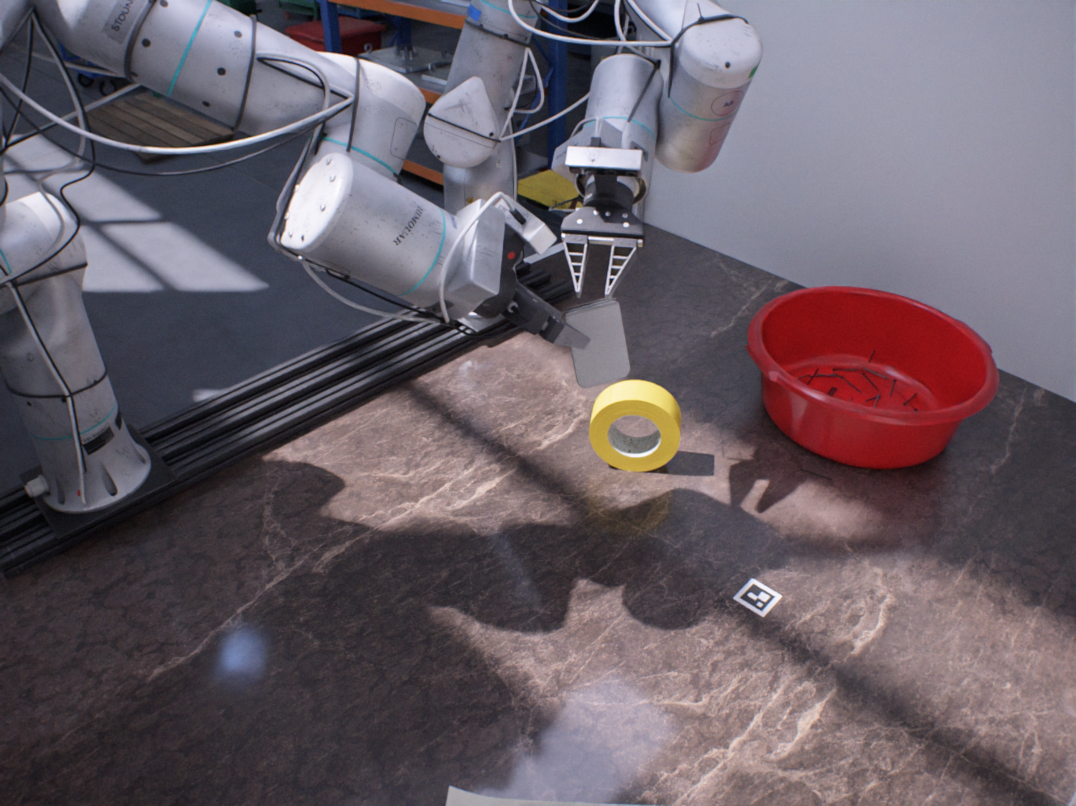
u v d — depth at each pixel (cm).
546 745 91.1
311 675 98.4
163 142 469.8
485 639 102.8
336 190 72.8
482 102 129.6
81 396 108.5
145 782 86.7
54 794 85.0
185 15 73.5
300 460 130.3
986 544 114.8
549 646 101.9
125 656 100.0
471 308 85.1
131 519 119.5
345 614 105.9
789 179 167.2
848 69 148.1
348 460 130.3
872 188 154.7
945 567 111.4
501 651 101.4
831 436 124.9
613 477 127.0
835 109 153.4
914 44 137.3
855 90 148.9
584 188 110.8
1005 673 97.2
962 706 93.8
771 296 172.0
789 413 129.2
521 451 132.0
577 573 111.5
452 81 130.4
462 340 154.2
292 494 124.0
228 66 75.9
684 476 127.1
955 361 136.8
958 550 114.0
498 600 107.8
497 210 84.1
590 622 104.9
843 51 147.3
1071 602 105.8
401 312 160.8
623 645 102.0
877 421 116.7
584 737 91.8
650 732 92.3
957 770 87.2
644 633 103.4
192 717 93.4
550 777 88.0
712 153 111.3
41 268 98.2
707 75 97.1
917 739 90.6
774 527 118.2
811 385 145.6
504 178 146.3
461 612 106.2
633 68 108.9
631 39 541.2
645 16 101.7
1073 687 95.1
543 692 96.6
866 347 149.6
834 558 113.2
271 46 77.8
